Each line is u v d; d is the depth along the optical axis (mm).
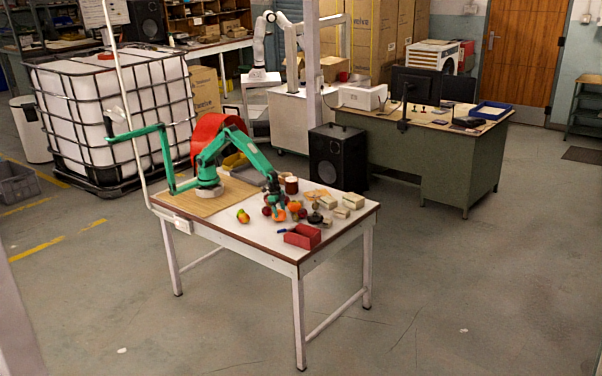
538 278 3508
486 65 6295
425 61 5495
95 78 4375
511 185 4799
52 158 5713
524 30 5882
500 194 4642
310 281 3549
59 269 3811
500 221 4209
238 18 8556
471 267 3642
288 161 5527
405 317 3185
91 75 4435
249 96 7943
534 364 2821
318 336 3057
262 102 7623
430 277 3549
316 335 2842
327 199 2895
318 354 2927
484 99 6467
